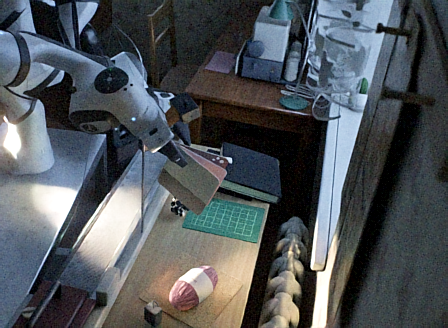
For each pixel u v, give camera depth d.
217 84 2.502
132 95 1.130
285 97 2.410
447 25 0.625
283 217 2.941
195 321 1.405
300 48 2.689
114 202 1.687
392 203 0.735
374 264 0.776
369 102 1.011
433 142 0.515
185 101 1.261
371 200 0.757
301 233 1.832
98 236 1.555
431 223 0.526
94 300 1.330
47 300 1.244
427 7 0.715
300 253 1.760
